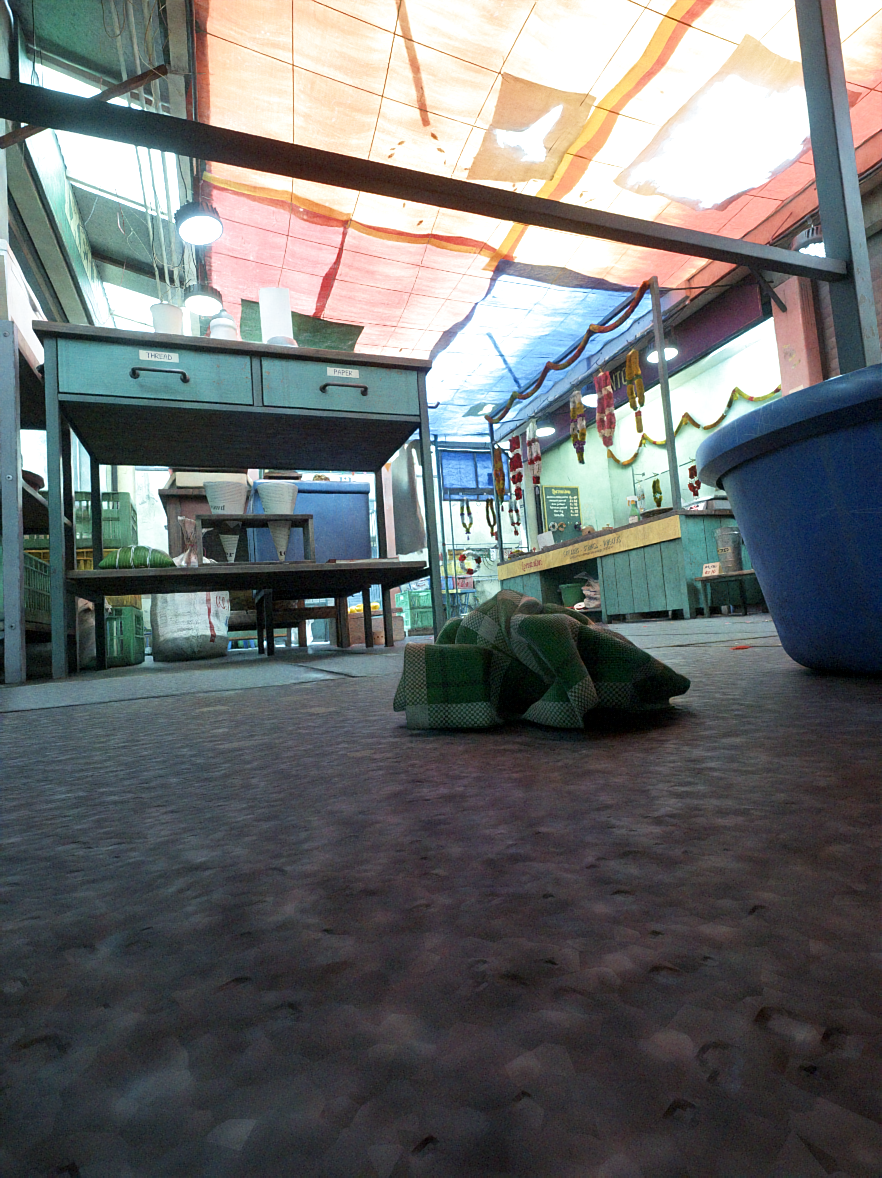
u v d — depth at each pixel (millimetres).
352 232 3858
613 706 230
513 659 283
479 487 8096
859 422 291
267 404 1489
